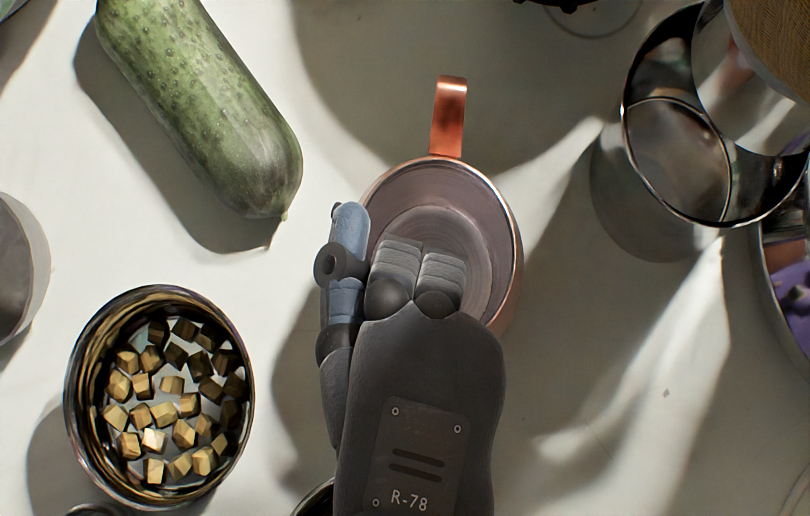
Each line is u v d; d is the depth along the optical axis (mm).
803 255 806
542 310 861
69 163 868
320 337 637
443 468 595
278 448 854
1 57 873
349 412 610
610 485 853
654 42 722
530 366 858
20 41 874
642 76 801
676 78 828
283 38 874
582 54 874
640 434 855
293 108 871
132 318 836
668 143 867
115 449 852
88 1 876
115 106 871
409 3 876
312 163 868
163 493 835
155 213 865
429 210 857
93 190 866
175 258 863
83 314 860
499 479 853
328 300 641
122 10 823
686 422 856
